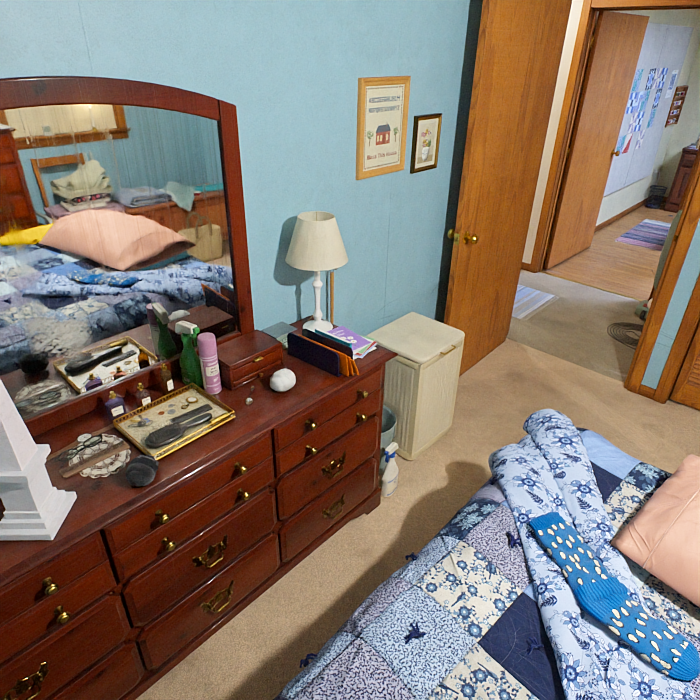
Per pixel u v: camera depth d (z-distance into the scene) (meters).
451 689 1.085
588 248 5.394
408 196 2.434
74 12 1.233
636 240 5.623
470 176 2.501
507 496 1.520
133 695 1.572
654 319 2.913
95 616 1.345
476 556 1.345
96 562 1.286
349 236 2.230
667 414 2.964
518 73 2.513
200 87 1.520
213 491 1.508
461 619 1.206
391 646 1.139
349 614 1.894
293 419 1.662
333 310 2.260
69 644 1.315
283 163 1.837
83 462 1.408
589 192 4.873
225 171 1.626
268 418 1.588
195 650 1.774
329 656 1.152
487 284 3.085
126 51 1.344
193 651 1.771
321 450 1.862
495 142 2.573
